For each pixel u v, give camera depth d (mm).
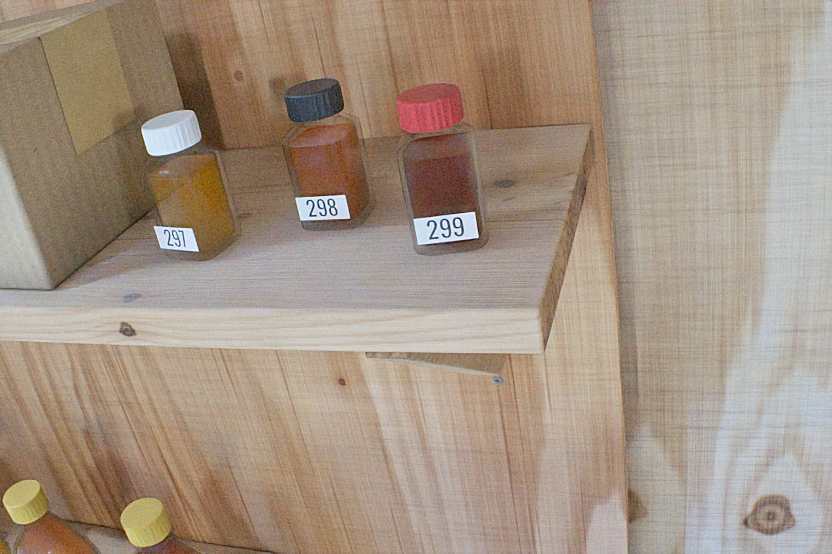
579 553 611
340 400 602
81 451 726
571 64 440
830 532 662
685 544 712
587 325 514
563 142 432
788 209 543
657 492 691
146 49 442
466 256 340
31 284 385
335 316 321
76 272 398
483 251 341
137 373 652
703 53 511
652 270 595
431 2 445
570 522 598
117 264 397
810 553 678
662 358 627
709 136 536
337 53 474
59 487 767
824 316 572
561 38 434
